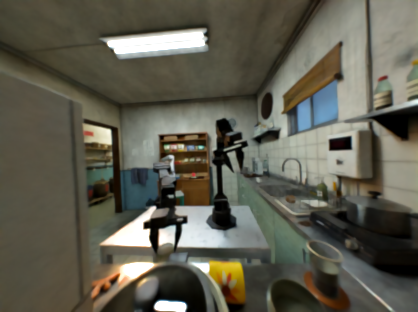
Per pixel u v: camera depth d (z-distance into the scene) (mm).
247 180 1870
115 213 2803
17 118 187
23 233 187
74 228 253
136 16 1151
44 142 214
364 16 738
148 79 2066
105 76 1945
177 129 2894
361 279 369
